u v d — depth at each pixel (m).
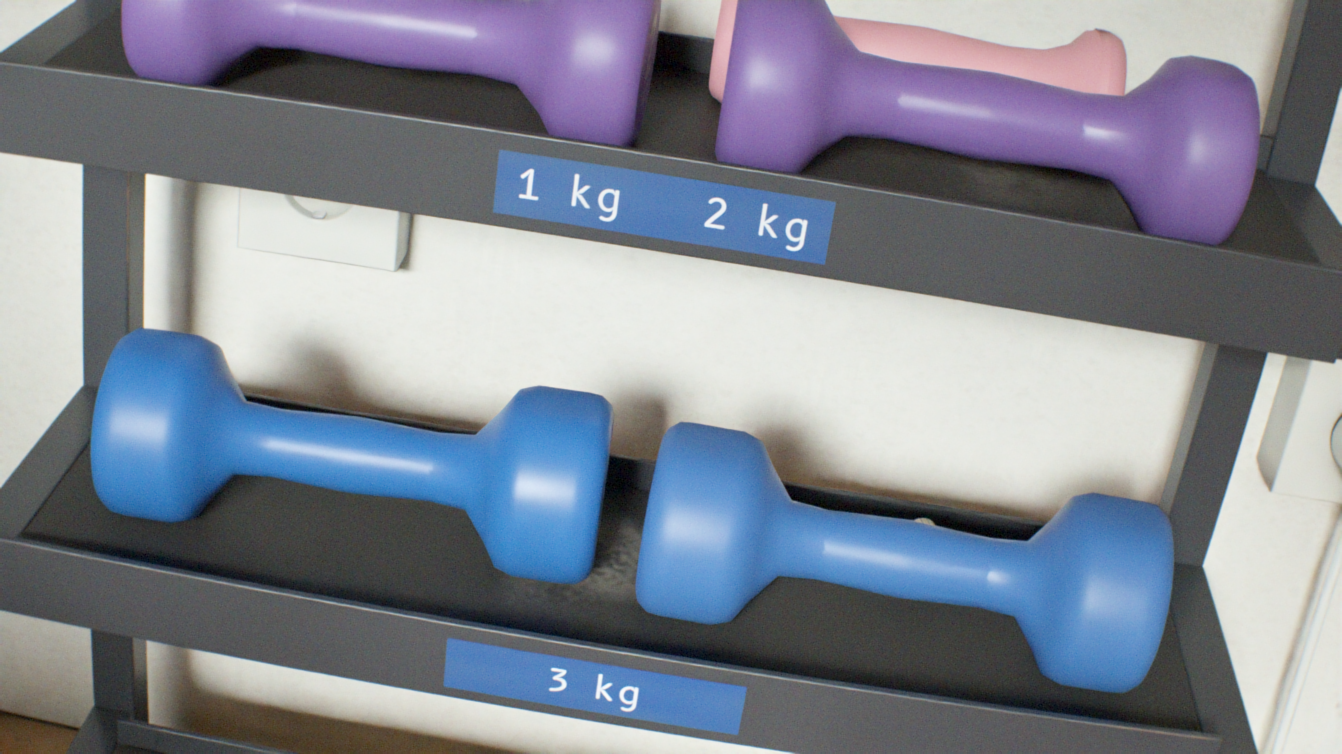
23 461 0.810
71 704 1.101
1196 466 0.846
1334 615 0.989
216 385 0.758
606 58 0.637
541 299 0.950
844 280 0.655
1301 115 0.767
